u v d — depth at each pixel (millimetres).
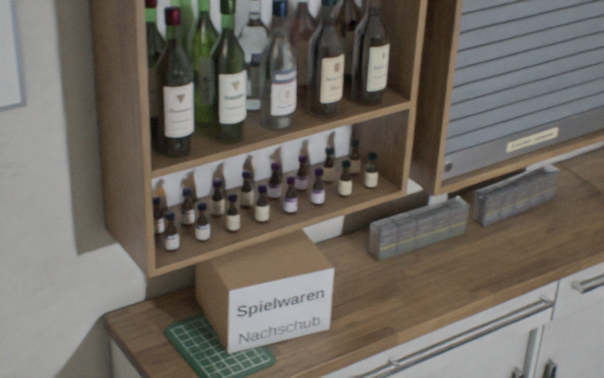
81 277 2407
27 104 2133
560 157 3193
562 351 2984
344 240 2783
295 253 2420
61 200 2282
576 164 3176
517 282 2654
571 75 2653
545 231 2857
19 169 2191
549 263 2730
